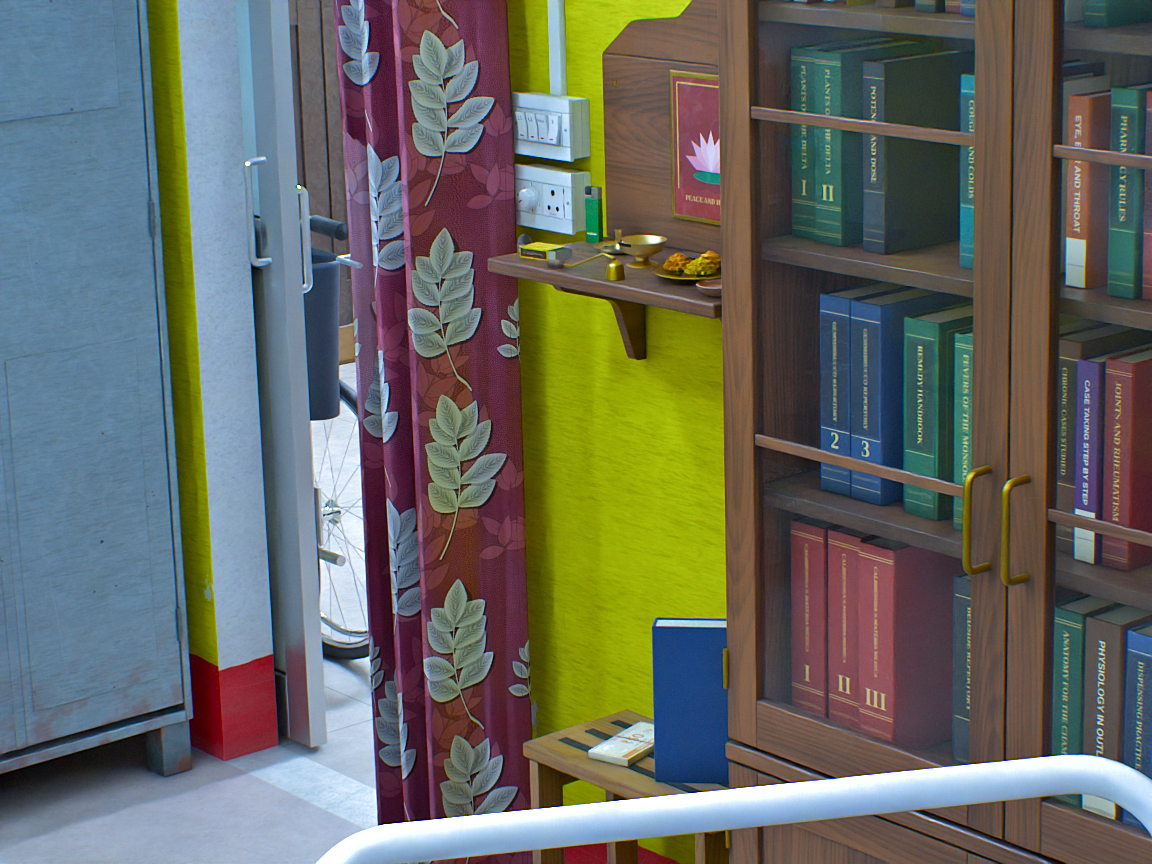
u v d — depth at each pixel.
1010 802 3.032
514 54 4.014
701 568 3.900
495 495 4.074
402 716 4.142
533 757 3.910
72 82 4.588
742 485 3.279
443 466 4.022
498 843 2.151
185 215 4.798
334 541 6.391
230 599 4.986
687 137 3.728
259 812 4.797
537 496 4.165
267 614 5.045
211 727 5.054
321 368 5.209
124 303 4.731
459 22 3.893
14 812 4.826
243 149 4.836
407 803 4.175
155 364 4.793
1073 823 2.964
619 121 3.839
